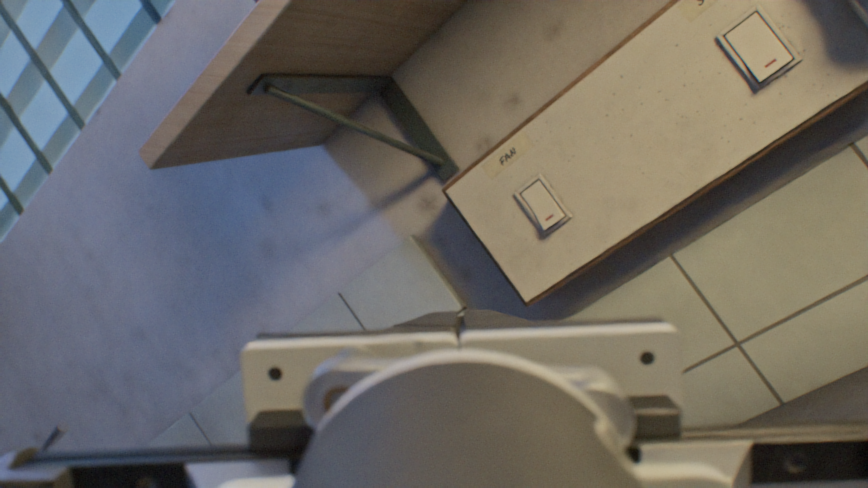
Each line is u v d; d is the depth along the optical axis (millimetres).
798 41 447
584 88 513
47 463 127
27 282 943
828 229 497
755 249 521
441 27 600
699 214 544
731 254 530
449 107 614
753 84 462
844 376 516
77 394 954
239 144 550
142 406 899
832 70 443
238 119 507
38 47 998
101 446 958
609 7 537
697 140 488
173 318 834
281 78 481
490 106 598
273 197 724
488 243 577
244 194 740
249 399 133
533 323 138
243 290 774
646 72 492
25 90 1046
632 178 513
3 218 1138
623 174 515
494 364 101
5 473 124
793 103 457
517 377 97
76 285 899
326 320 717
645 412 123
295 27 438
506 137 552
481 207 572
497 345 129
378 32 525
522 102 585
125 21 974
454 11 585
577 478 71
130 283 853
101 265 868
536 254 561
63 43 995
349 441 84
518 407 86
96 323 899
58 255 900
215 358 819
